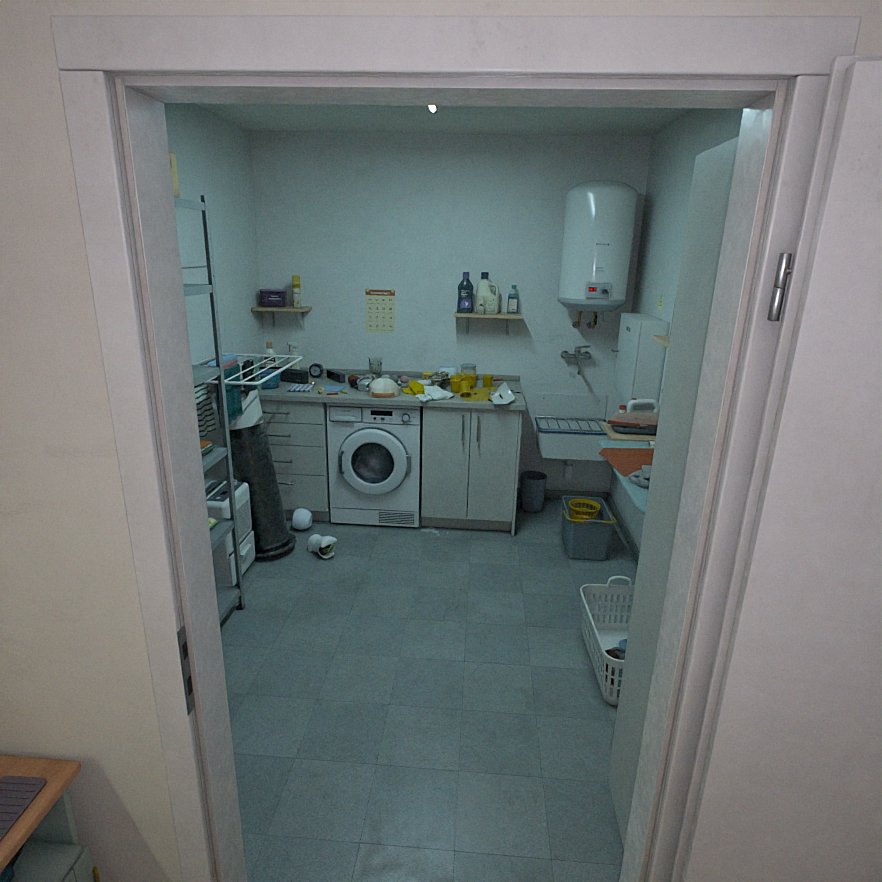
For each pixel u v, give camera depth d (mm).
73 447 1009
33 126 856
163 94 890
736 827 1040
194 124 3171
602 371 4210
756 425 898
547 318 4125
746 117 877
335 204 3995
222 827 1310
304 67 794
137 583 1066
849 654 904
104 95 823
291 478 3898
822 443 822
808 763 973
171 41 796
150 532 1031
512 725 2349
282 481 3909
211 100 919
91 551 1070
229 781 1338
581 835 1913
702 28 749
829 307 771
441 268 4073
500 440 3715
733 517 946
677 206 3180
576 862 1827
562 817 1972
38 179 879
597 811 1996
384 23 772
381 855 1834
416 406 3707
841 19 736
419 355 4268
